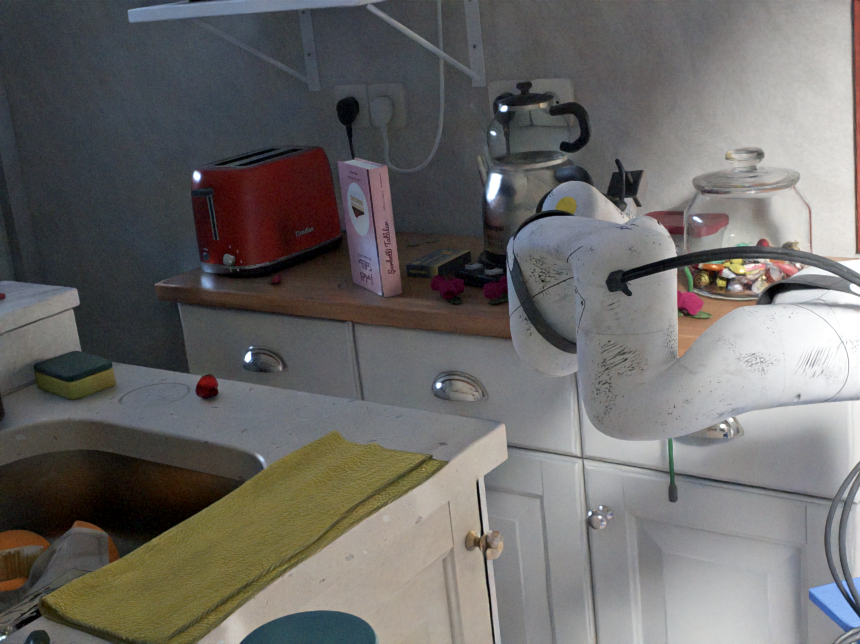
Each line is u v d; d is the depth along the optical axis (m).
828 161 1.913
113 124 2.821
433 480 1.234
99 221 2.950
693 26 1.973
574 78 2.121
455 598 1.334
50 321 1.655
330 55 2.407
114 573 1.082
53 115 2.932
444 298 1.920
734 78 1.960
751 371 0.991
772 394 1.002
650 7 2.005
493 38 2.188
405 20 2.283
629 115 2.083
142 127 2.769
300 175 2.239
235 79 2.567
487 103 2.235
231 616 1.017
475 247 2.239
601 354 1.041
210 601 1.022
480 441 1.298
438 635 1.319
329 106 2.446
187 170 2.727
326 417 1.405
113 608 1.028
